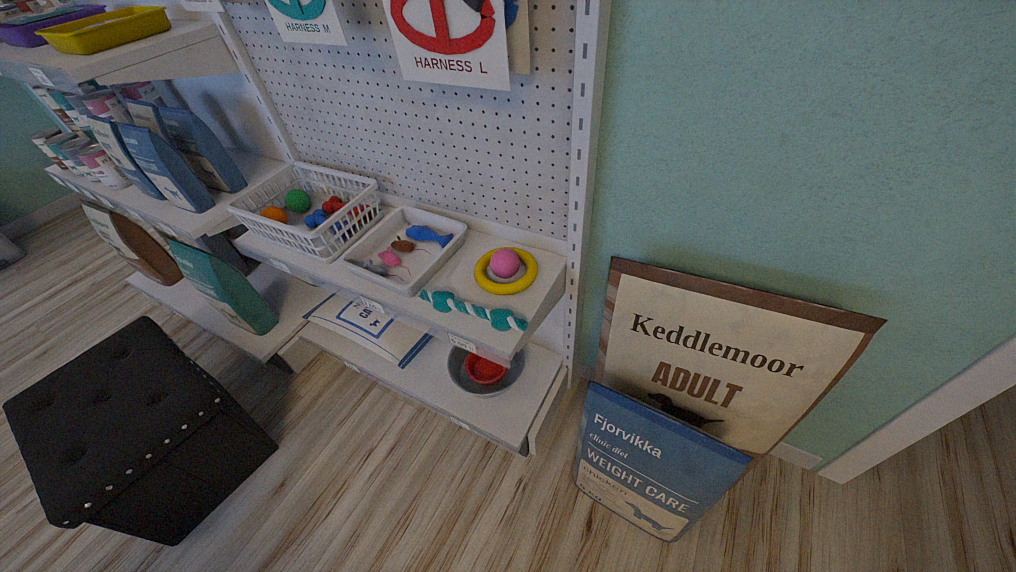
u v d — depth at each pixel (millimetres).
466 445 1094
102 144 968
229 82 1004
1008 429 987
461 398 1042
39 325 1608
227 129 1173
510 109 659
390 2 502
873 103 461
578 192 681
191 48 827
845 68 452
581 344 1091
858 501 914
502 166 750
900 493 916
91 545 1012
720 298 616
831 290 638
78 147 1088
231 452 1011
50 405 922
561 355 1102
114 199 1076
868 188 519
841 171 521
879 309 620
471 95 678
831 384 603
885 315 622
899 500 907
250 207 1034
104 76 727
